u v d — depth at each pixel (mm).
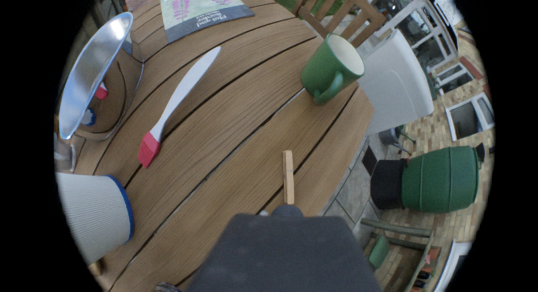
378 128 641
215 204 165
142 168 137
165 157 154
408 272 405
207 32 207
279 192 195
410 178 781
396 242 759
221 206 167
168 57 175
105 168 104
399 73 381
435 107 1221
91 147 90
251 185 184
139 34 154
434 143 1014
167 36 174
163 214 136
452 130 735
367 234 1110
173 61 178
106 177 92
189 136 170
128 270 69
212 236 153
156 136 143
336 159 235
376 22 334
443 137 868
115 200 86
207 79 192
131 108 141
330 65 168
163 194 143
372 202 1197
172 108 149
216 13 217
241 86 207
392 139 1257
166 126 161
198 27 198
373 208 1197
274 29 256
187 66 185
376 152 1342
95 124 72
